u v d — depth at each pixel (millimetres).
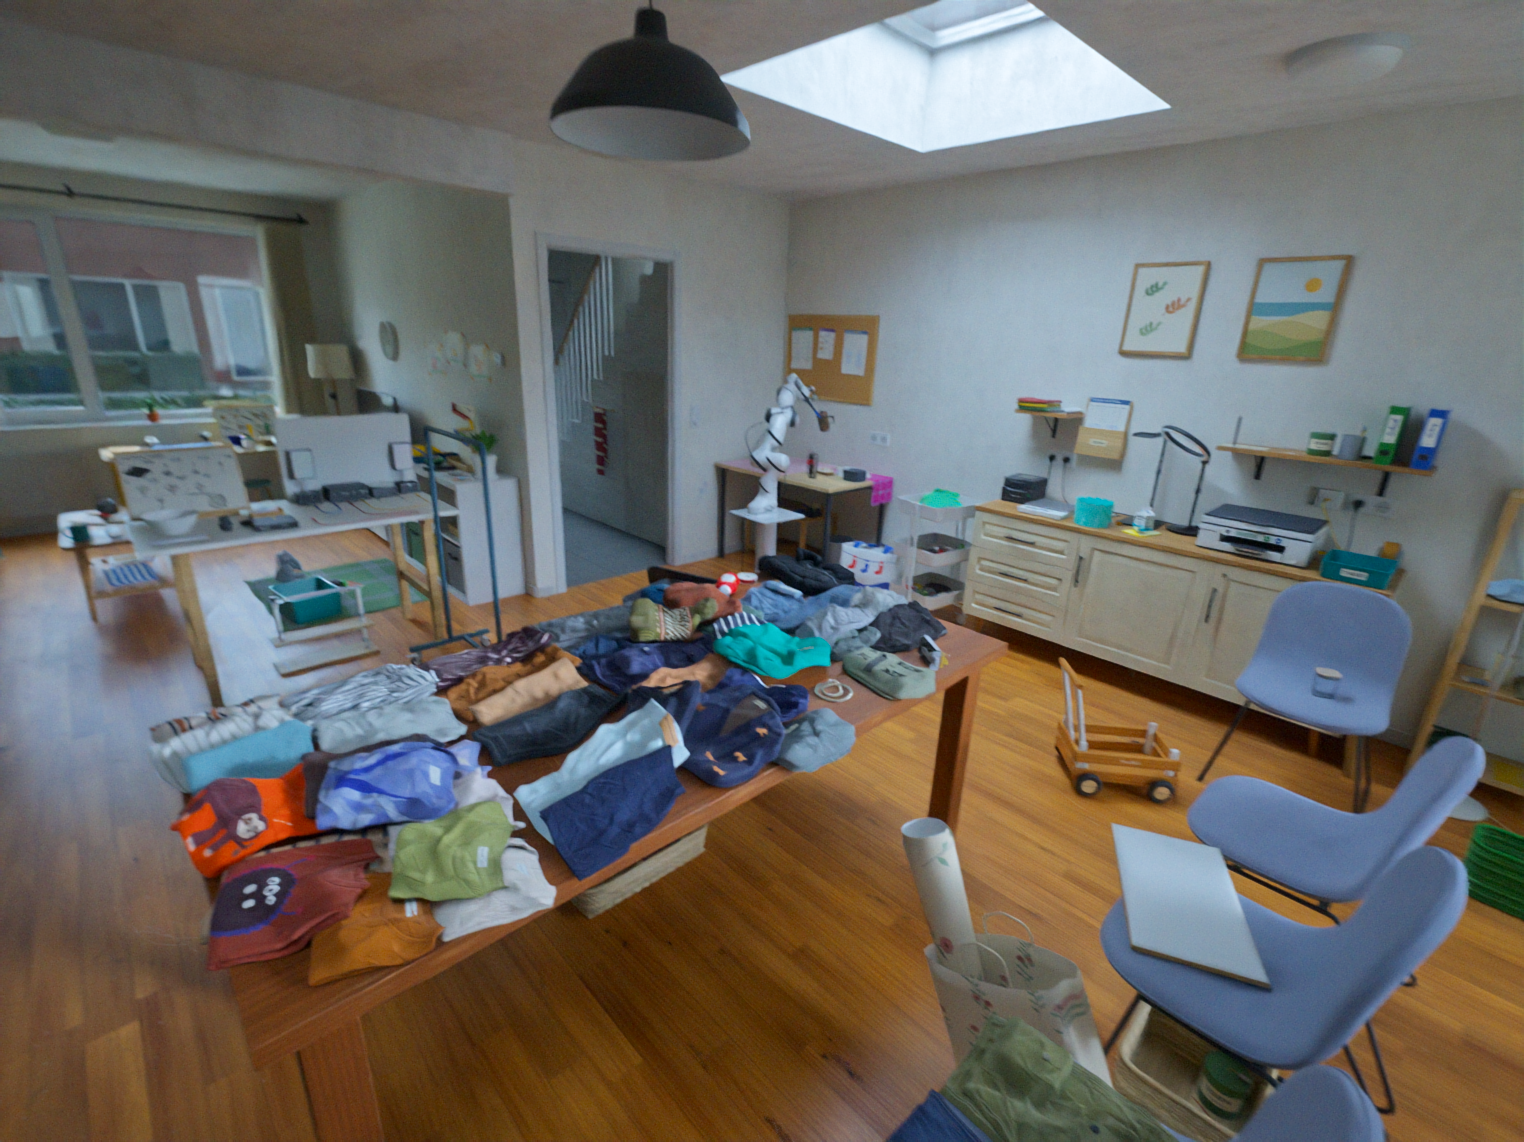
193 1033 1694
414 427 5556
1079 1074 1200
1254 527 3069
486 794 1352
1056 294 3868
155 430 5714
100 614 4000
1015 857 2384
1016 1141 1100
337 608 4097
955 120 3480
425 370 5141
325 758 1375
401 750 1336
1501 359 2715
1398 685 3133
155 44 2590
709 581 3754
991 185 4009
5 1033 1677
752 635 1942
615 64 1305
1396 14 1999
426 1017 1755
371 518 3334
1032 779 2816
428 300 4841
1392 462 2921
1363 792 2806
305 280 6060
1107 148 3447
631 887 2146
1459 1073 1718
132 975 1836
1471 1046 1787
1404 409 2785
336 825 1219
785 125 3279
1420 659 3061
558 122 1490
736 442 5334
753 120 3221
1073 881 2287
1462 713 2997
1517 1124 1607
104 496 5604
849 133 3366
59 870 2169
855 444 5091
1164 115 2932
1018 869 2330
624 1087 1611
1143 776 2691
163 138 2801
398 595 4439
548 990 1839
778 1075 1651
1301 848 1804
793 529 5728
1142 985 1391
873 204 4592
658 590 2423
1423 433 2759
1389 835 1726
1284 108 2793
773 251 5105
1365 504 3084
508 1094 1587
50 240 5105
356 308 6029
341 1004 968
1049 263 3863
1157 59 2372
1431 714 2843
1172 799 2725
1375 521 3080
